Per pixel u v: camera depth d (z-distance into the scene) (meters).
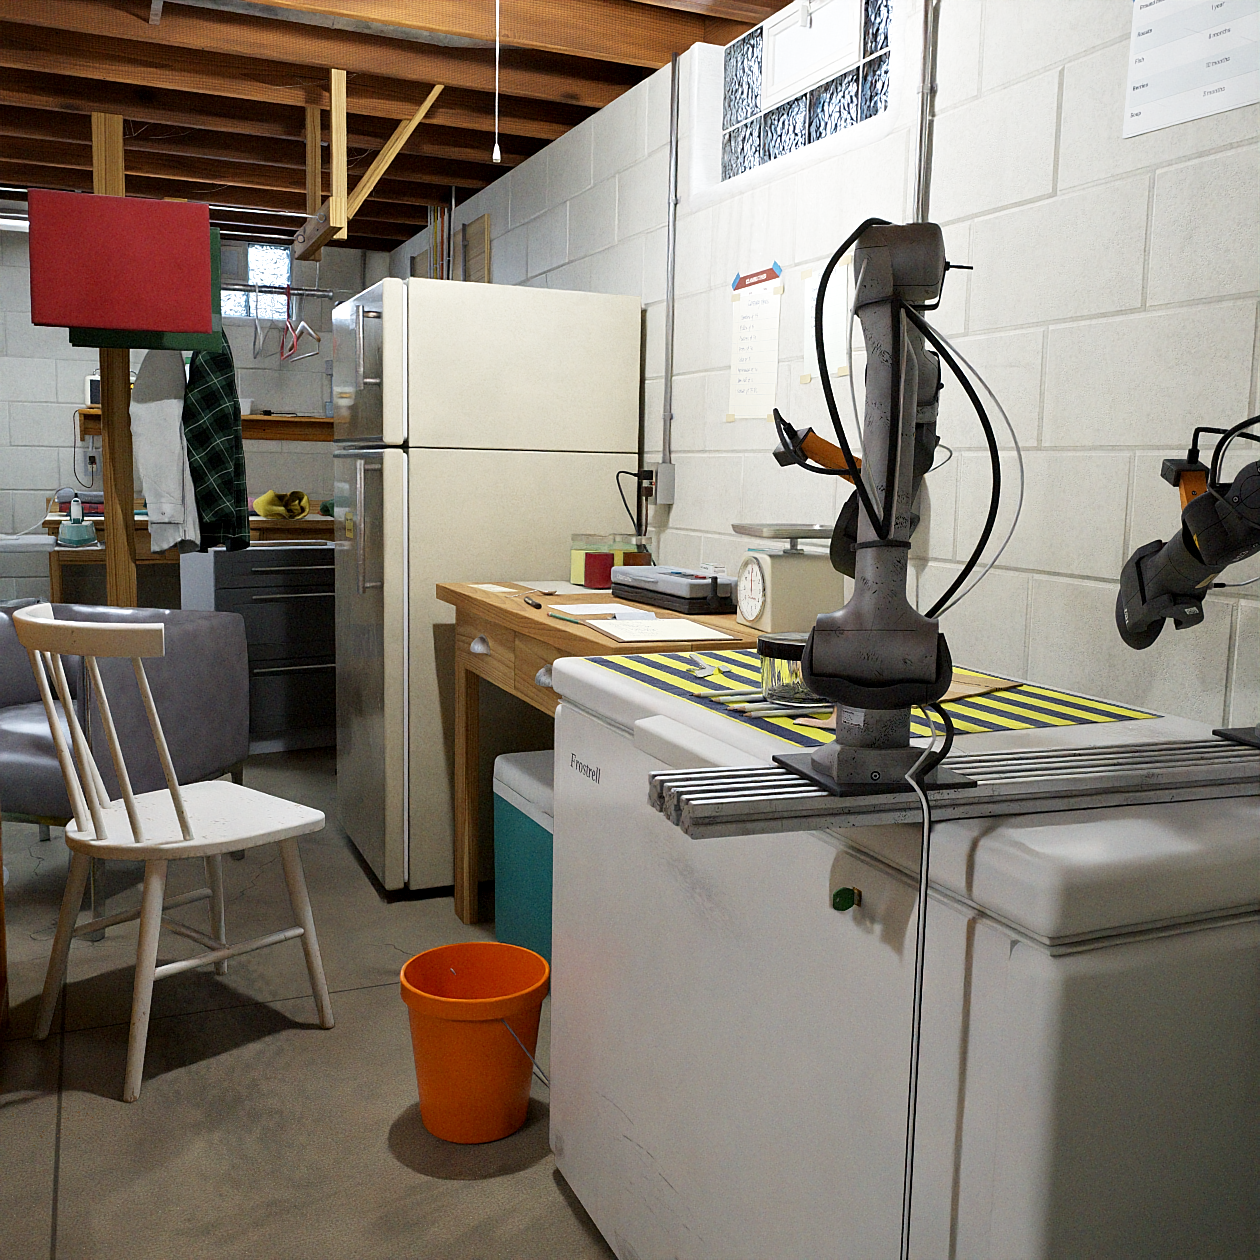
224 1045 2.462
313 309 6.074
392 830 3.233
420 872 3.278
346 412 3.535
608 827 1.759
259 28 3.218
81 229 3.032
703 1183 1.512
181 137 4.281
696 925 1.507
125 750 3.020
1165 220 1.760
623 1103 1.739
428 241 5.380
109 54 3.446
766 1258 1.371
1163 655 1.788
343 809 3.773
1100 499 1.890
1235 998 1.034
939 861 1.058
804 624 2.290
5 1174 2.004
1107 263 1.863
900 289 1.089
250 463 6.044
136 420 3.753
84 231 3.035
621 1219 1.759
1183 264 1.733
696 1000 1.514
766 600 2.283
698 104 3.083
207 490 3.836
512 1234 1.875
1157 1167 1.021
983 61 2.107
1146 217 1.792
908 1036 1.115
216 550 4.677
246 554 4.734
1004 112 2.058
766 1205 1.368
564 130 3.991
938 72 2.213
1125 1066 0.991
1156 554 1.471
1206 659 1.719
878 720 1.066
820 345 1.002
